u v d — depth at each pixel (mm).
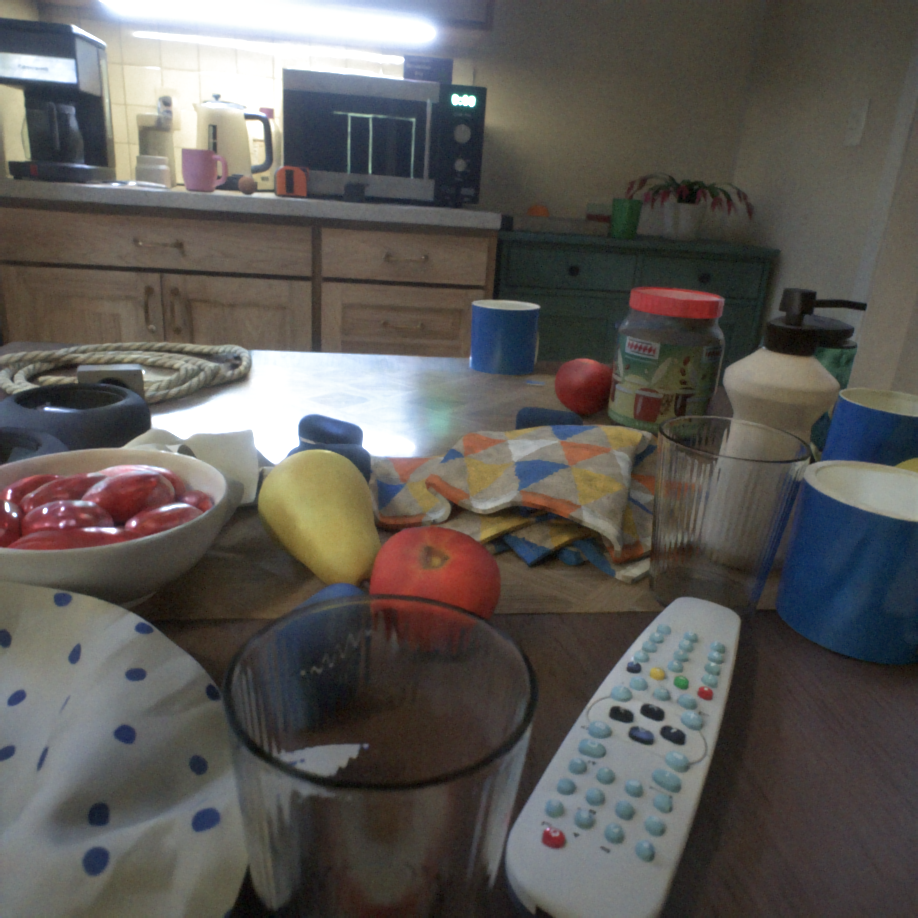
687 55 2422
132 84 2221
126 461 453
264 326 1912
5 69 1662
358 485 435
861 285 1920
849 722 347
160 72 2220
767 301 2365
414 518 498
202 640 372
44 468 433
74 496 389
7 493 393
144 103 2242
